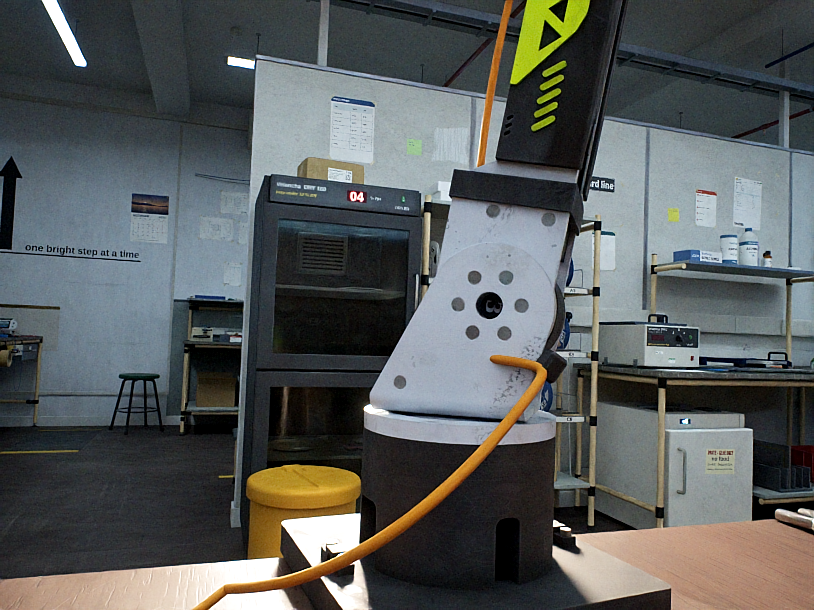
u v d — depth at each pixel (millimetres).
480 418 276
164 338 5313
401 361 276
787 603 288
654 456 2658
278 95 2754
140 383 5241
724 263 3154
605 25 257
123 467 3654
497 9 3750
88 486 3199
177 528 2585
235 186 5542
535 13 265
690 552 354
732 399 3526
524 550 260
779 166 3697
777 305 3657
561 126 260
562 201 260
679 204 3449
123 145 5257
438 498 199
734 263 3258
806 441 3697
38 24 4156
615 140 3325
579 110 258
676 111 5278
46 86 5084
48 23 4137
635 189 3356
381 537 196
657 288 3383
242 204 5555
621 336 2881
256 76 2726
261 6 3818
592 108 257
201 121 5438
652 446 2673
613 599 248
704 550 359
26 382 4972
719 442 2654
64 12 3982
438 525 253
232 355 5488
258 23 4031
